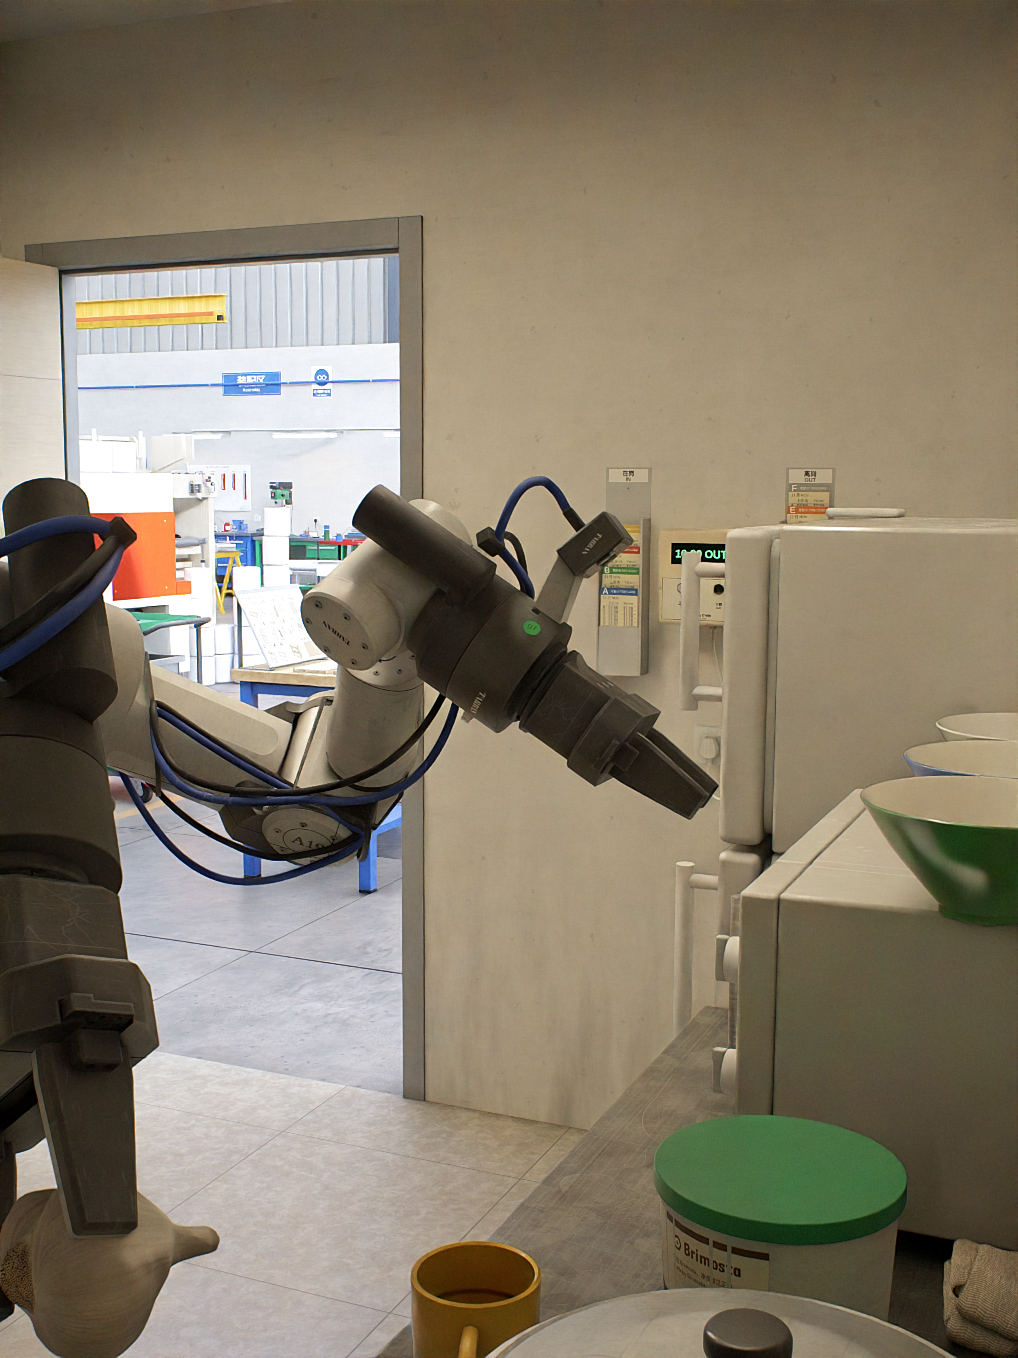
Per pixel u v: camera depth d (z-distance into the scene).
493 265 3.450
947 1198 1.177
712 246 3.247
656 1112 1.453
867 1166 1.057
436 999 3.728
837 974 1.192
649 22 3.245
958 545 1.635
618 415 3.373
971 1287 1.060
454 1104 3.742
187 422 20.518
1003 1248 1.165
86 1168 0.476
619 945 3.519
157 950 4.971
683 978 1.855
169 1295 2.860
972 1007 1.153
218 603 17.568
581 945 3.557
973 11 2.989
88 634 0.576
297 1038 4.191
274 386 19.914
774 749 1.756
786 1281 0.986
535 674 1.009
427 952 3.723
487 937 3.653
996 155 3.003
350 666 1.042
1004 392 3.048
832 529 1.687
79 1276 0.471
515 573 1.037
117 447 10.878
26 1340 2.706
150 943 5.045
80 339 21.263
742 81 3.182
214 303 15.740
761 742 1.751
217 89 3.679
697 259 3.263
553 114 3.353
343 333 19.623
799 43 3.128
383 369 19.267
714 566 1.783
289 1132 3.583
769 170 3.182
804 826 1.738
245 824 1.229
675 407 3.320
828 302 3.165
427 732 3.653
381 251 3.610
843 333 3.160
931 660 1.660
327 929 5.214
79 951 0.524
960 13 2.999
